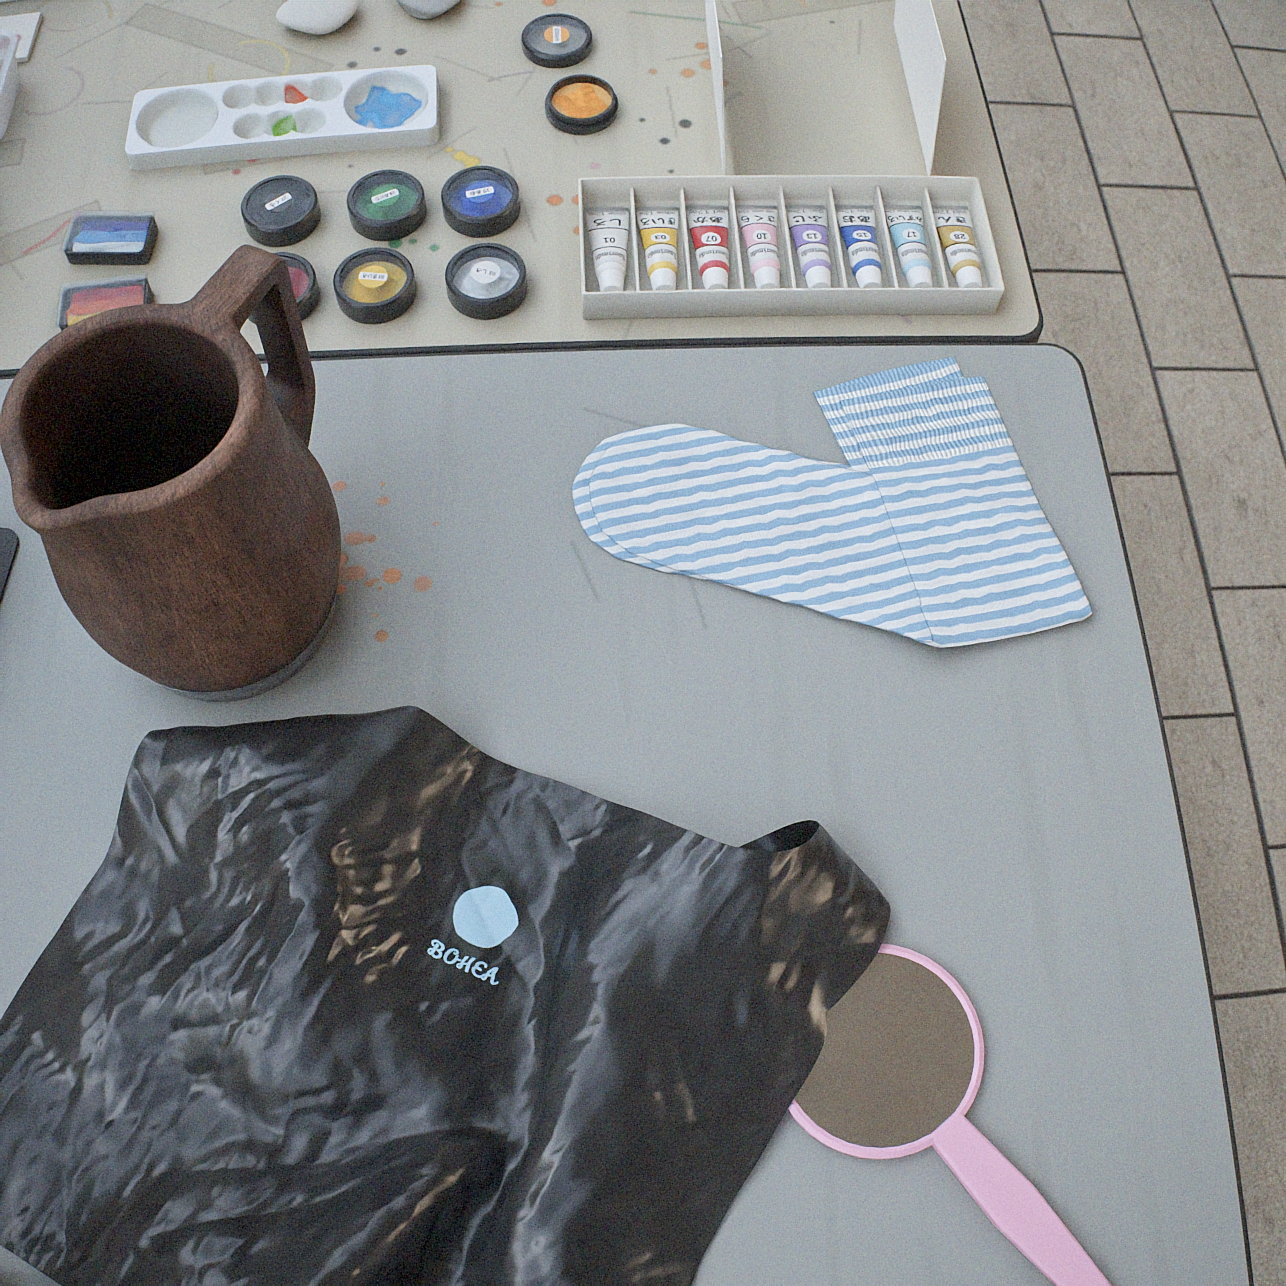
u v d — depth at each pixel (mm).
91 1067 591
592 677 684
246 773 623
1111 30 1957
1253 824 1437
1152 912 638
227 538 556
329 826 615
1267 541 1584
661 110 901
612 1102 558
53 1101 589
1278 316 1730
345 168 875
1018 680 687
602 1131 554
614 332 821
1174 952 630
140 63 919
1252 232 1792
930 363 766
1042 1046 611
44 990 607
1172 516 1595
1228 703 1495
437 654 687
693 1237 567
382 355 765
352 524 718
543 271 840
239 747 626
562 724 673
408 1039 592
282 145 871
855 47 933
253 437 537
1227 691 1501
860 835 652
